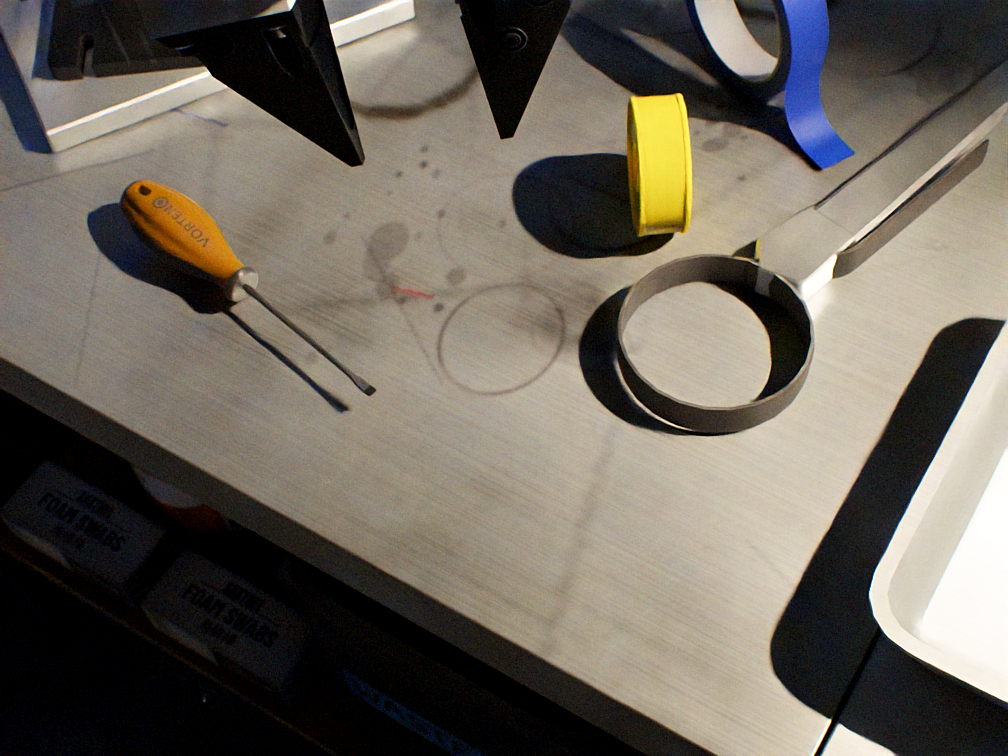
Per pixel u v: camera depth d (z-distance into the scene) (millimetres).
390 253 731
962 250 710
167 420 681
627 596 615
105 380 696
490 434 665
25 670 1547
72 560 1323
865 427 655
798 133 751
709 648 599
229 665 1270
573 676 596
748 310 697
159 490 1286
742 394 669
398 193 753
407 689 1002
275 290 721
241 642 1256
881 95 773
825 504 634
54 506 1346
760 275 688
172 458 676
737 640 600
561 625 609
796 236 695
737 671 593
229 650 1252
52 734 1503
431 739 1071
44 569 1366
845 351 680
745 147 757
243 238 742
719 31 784
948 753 568
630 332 694
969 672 539
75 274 735
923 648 546
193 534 1346
